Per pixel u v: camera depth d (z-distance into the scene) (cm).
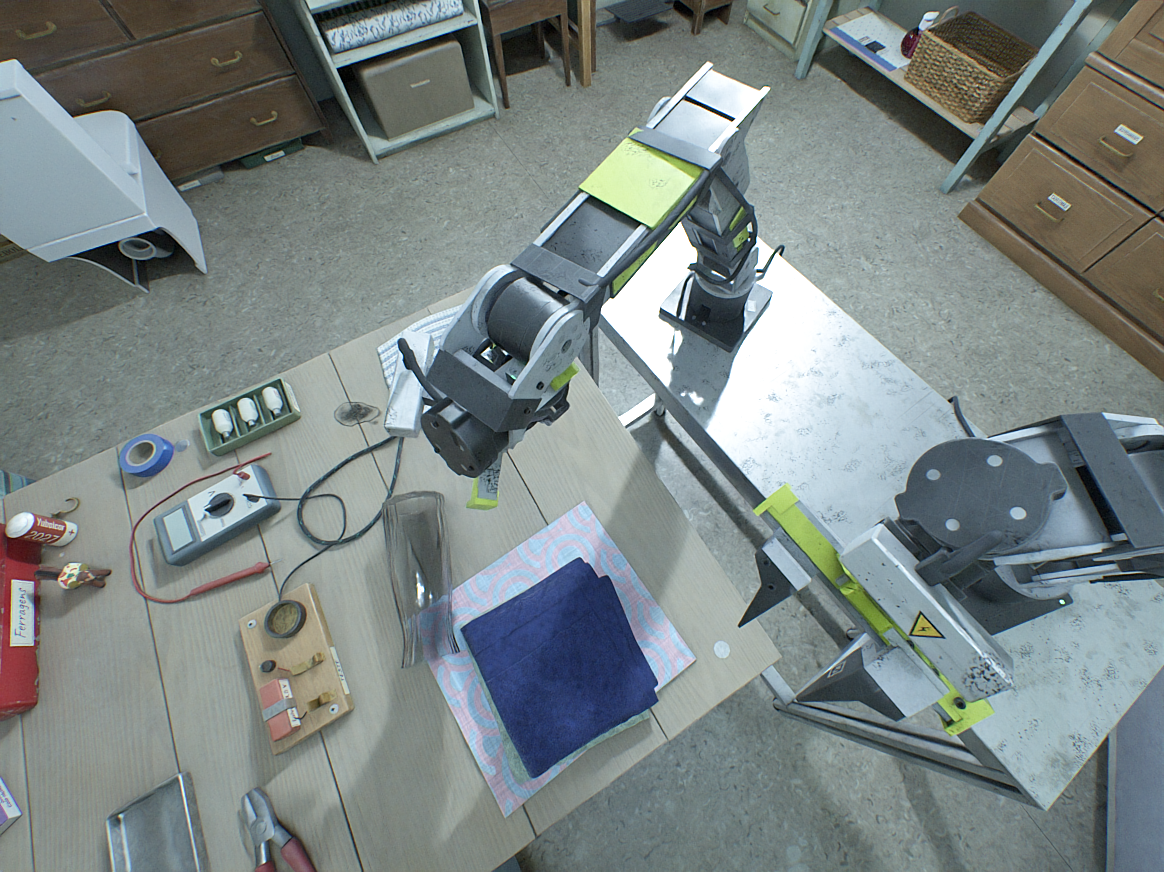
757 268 87.4
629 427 172.3
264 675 59.7
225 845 54.2
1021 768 55.9
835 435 73.6
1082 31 191.4
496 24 214.9
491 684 57.0
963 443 27.0
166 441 73.8
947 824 124.9
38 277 201.6
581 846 123.1
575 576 63.5
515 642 59.6
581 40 235.6
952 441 27.3
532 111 246.7
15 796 56.1
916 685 32.0
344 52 194.2
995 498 25.5
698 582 66.0
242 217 215.8
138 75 182.0
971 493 26.1
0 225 147.1
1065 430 27.5
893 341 187.5
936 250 207.0
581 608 61.3
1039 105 207.6
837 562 35.2
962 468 26.7
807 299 84.4
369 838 54.5
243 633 61.8
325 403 77.6
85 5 162.6
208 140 208.4
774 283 85.9
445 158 232.0
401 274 201.9
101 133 174.1
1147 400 176.5
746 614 38.0
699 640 63.0
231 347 186.8
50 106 136.1
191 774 57.0
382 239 210.2
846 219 214.7
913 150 233.8
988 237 207.9
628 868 121.3
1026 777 55.6
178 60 184.5
